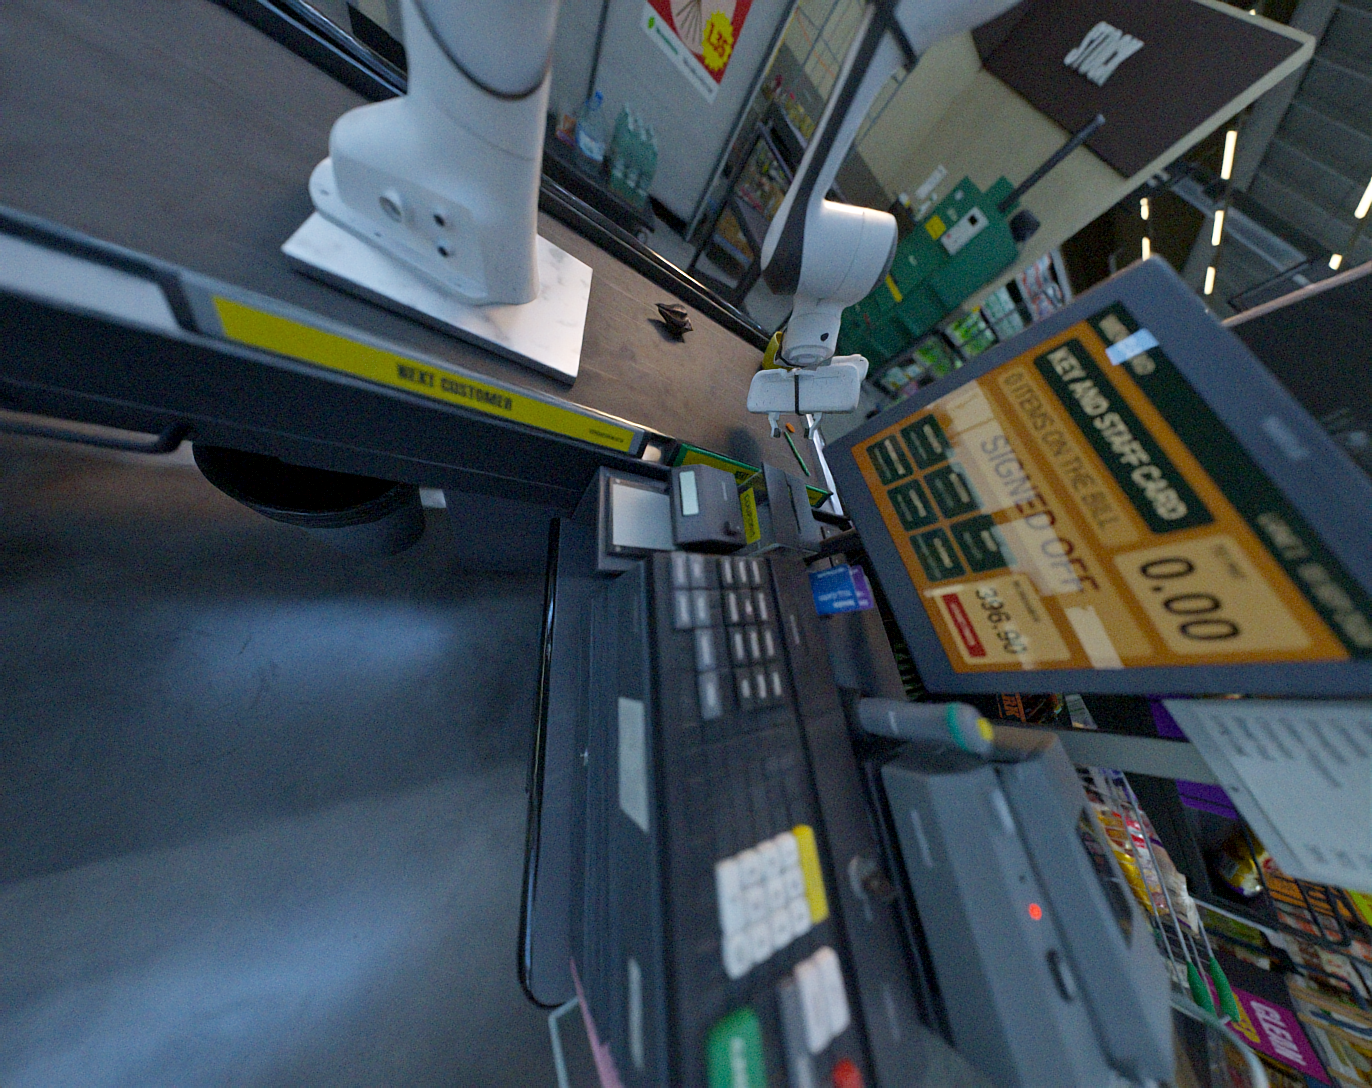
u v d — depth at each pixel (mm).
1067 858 254
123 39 290
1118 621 258
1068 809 278
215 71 324
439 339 352
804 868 238
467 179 300
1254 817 288
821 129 321
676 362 593
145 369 243
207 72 320
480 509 602
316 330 253
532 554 876
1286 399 208
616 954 269
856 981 226
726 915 206
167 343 227
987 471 313
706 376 634
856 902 247
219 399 274
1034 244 3178
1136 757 346
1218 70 2377
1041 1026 214
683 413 547
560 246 529
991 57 3666
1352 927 1639
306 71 383
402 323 335
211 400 274
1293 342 304
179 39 316
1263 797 285
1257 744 290
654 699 258
